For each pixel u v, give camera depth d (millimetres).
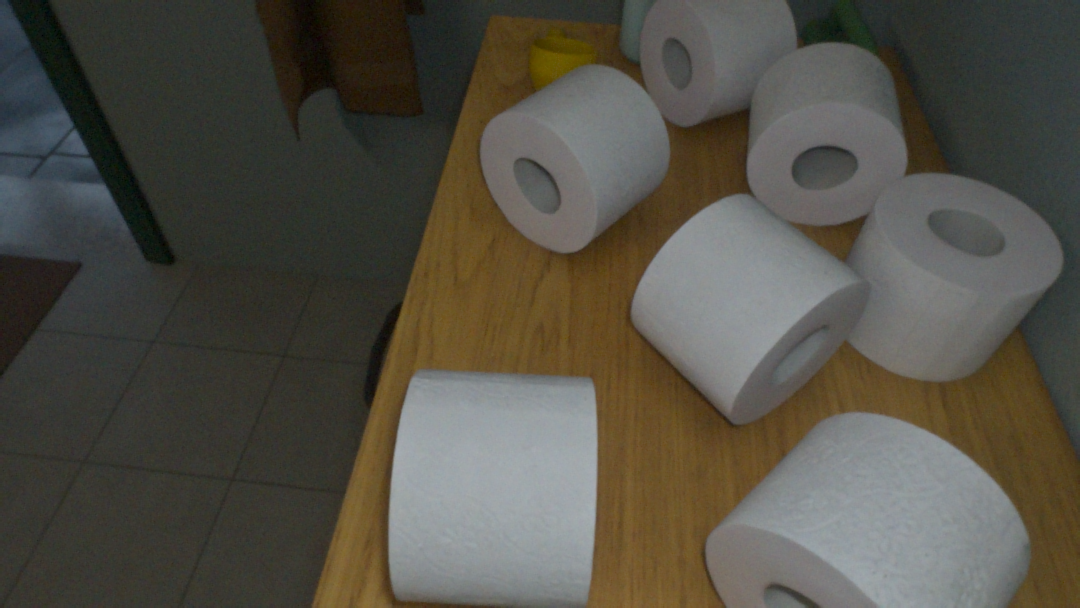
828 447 343
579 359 496
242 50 1284
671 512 422
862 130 520
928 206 475
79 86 1356
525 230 571
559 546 310
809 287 388
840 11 703
